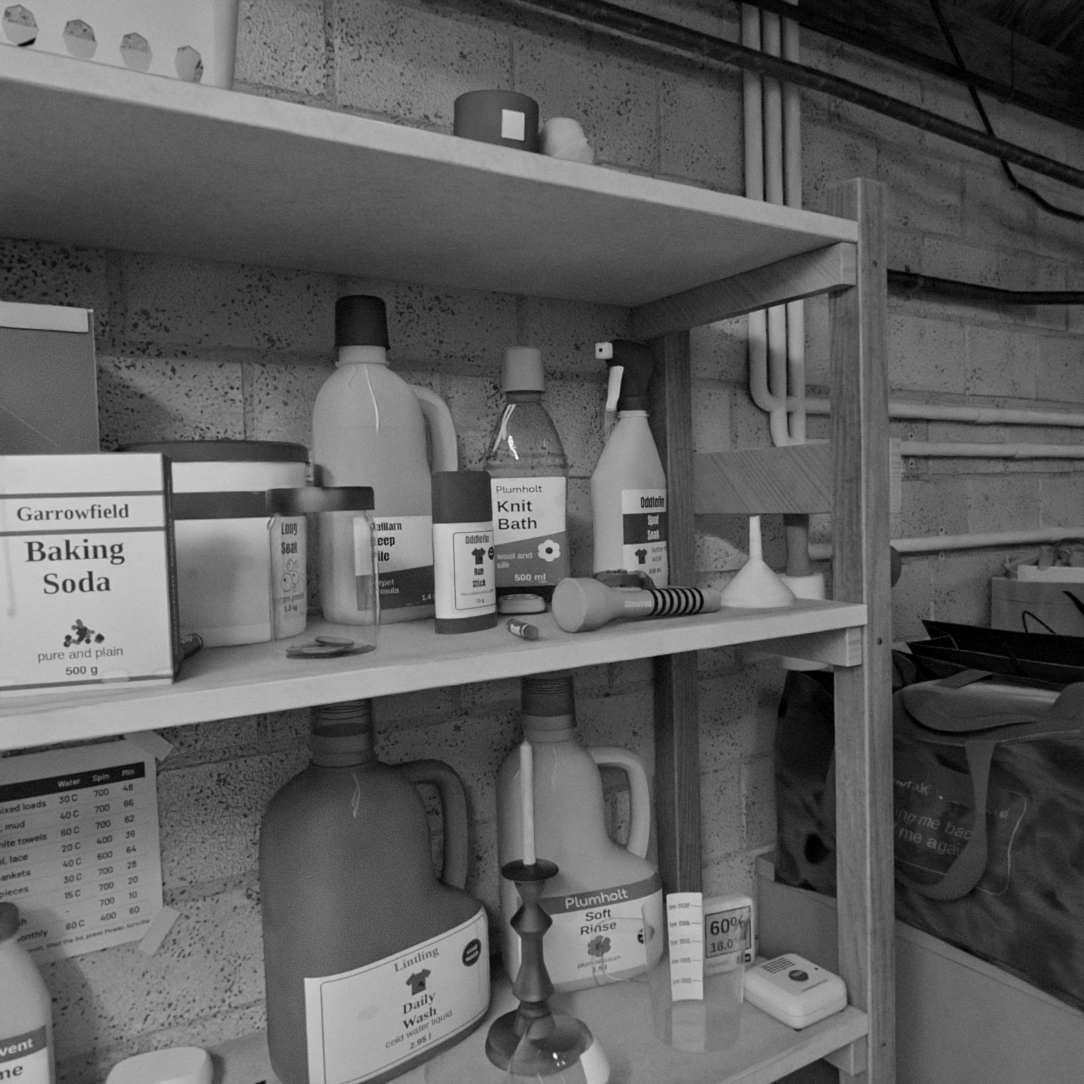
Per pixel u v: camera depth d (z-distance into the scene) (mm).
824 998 825
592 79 1025
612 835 1071
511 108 637
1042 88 1898
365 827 740
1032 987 872
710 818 1147
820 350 1235
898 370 1324
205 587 661
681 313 982
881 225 823
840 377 834
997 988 907
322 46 861
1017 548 1506
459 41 937
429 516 795
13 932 664
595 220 723
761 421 1178
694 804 1075
